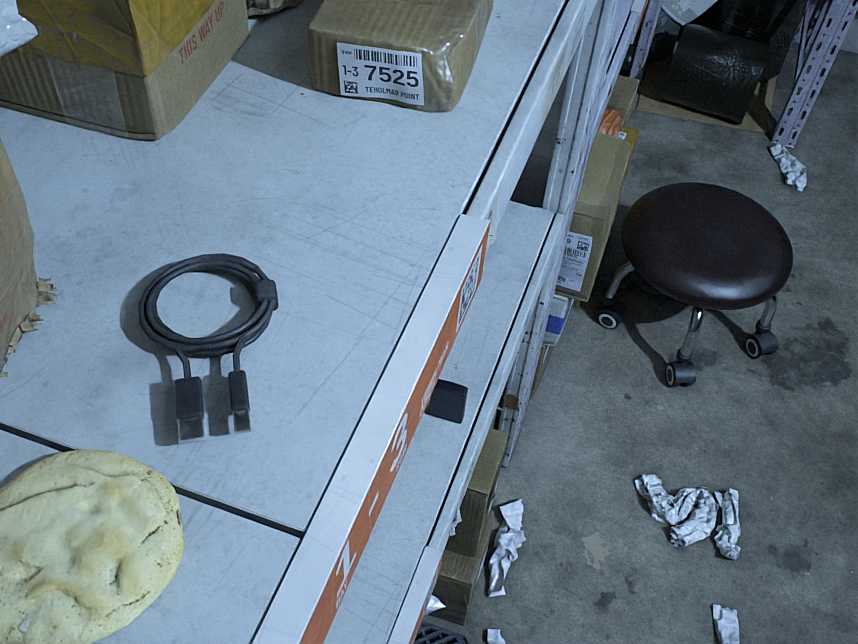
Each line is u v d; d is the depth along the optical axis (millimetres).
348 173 562
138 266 504
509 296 1104
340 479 422
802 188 2273
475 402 1001
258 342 474
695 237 1761
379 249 521
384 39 570
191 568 393
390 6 595
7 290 440
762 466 1747
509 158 579
